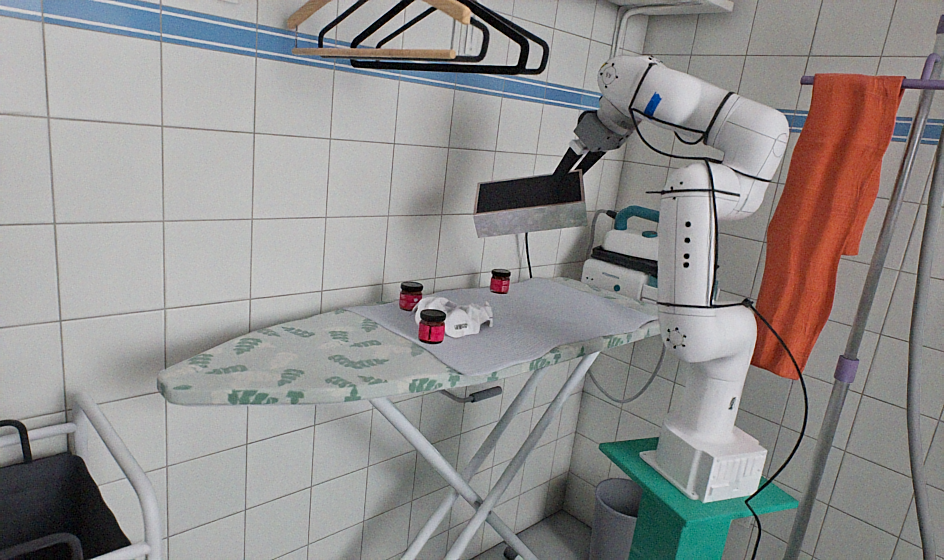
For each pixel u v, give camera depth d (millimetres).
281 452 1288
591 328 1262
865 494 1478
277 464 1289
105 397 1018
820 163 1257
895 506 1435
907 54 1335
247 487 1254
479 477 1786
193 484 1169
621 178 1867
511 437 1842
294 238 1177
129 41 907
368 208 1275
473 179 1456
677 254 837
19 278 892
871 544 1479
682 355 857
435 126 1337
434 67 970
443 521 1725
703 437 939
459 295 1388
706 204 816
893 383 1414
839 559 1533
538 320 1275
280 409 1258
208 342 1115
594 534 1827
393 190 1306
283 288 1189
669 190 844
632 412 1921
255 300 1156
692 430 949
